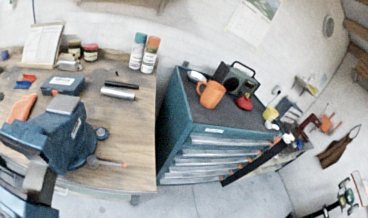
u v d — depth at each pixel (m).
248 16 0.559
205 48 0.704
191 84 0.629
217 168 0.757
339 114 0.905
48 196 0.100
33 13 0.197
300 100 1.249
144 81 0.574
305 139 1.169
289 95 1.139
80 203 0.637
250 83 0.670
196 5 0.509
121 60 0.649
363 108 0.509
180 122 0.473
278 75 0.919
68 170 0.196
